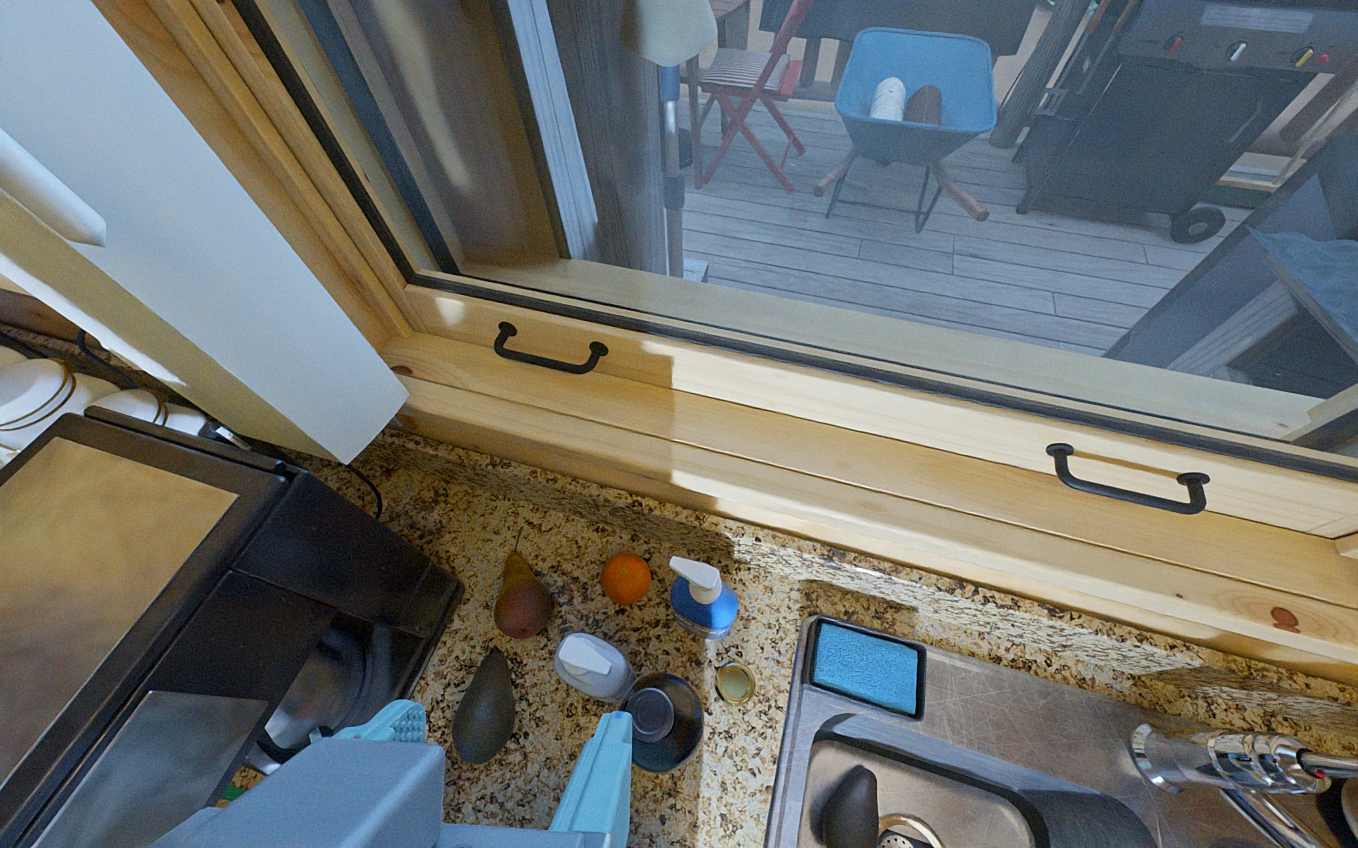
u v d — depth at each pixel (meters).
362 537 0.460
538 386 0.540
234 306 0.343
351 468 0.657
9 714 0.289
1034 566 0.429
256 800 0.098
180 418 0.680
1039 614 0.553
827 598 0.664
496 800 0.559
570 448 0.502
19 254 0.295
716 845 0.534
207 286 0.325
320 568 0.422
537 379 0.545
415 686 0.607
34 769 0.276
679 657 0.631
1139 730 0.571
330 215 0.453
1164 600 0.412
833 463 0.483
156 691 0.318
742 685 0.567
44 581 0.329
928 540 0.444
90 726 0.289
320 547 0.416
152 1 0.318
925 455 0.485
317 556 0.416
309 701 0.497
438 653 0.640
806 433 0.501
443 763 0.118
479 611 0.666
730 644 0.637
